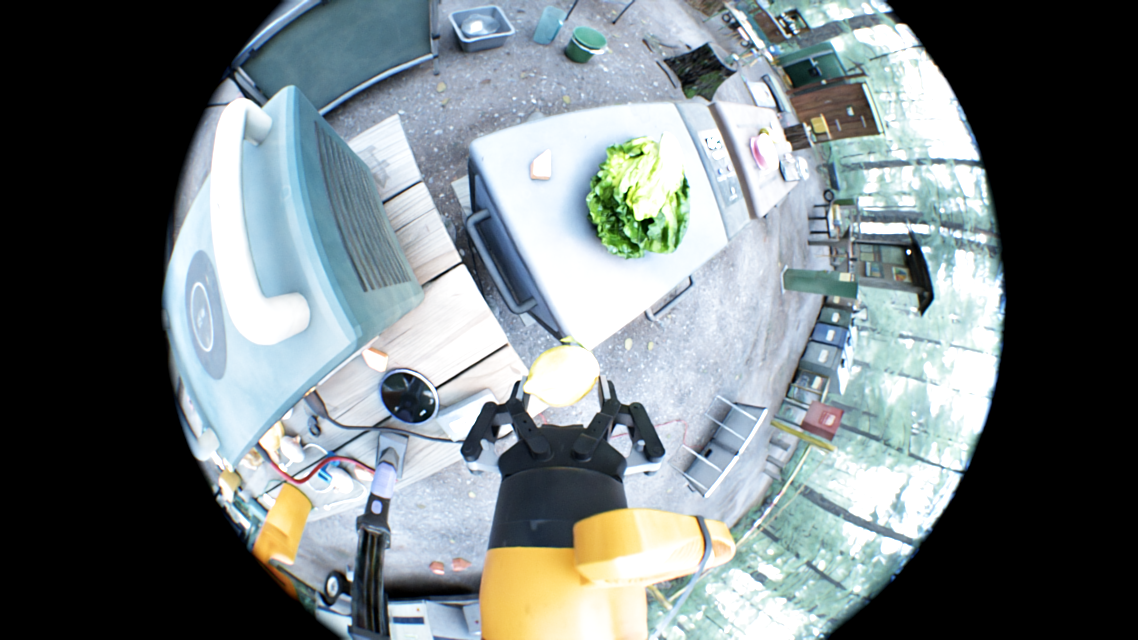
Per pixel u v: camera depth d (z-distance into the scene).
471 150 0.271
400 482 0.270
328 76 0.293
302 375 0.069
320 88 0.309
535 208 0.314
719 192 0.479
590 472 0.099
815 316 3.827
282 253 0.059
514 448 0.134
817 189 3.632
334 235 0.097
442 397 0.306
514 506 0.078
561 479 0.091
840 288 1.717
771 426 3.344
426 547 0.926
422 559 0.894
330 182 0.100
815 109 2.595
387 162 0.234
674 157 0.336
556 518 0.071
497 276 0.393
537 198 0.313
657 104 0.383
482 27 0.747
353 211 0.133
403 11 0.266
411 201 0.261
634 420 0.163
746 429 1.760
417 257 0.276
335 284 0.086
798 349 3.332
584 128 0.327
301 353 0.069
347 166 0.136
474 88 0.876
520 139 0.290
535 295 0.399
